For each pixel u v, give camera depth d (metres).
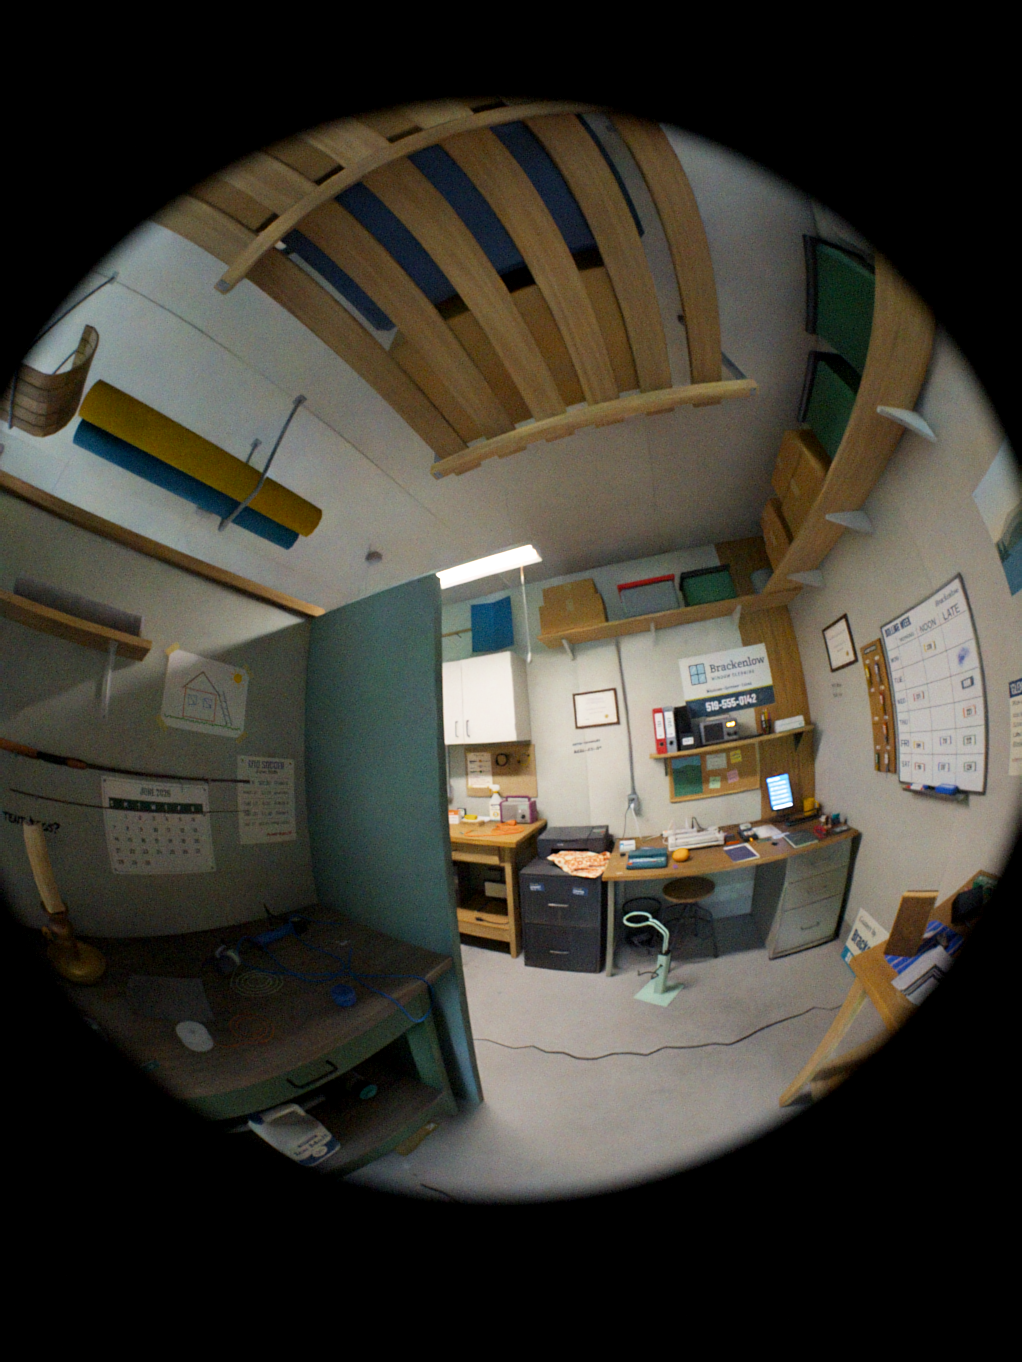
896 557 0.620
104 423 0.331
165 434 0.525
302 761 1.021
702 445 1.291
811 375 0.509
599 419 0.731
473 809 2.557
